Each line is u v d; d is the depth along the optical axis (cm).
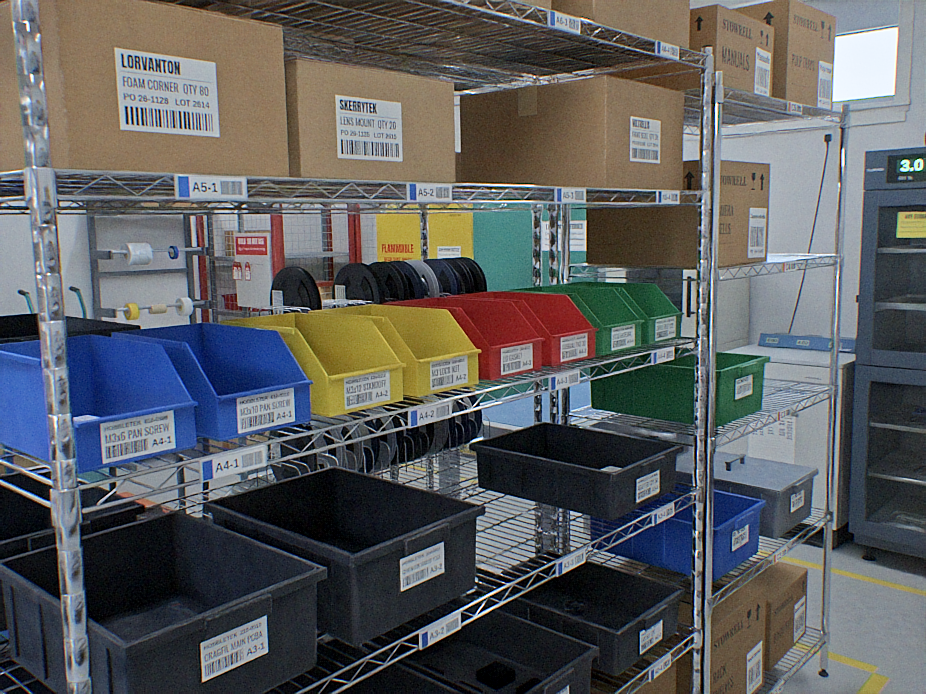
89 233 541.9
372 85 131.2
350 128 128.7
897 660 295.3
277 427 118.9
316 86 123.8
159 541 147.6
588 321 181.0
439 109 141.8
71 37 94.7
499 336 169.2
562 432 225.3
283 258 547.9
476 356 149.1
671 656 215.4
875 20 423.2
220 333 135.9
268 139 114.6
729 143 460.8
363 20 155.0
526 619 205.6
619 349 183.8
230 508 157.7
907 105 401.0
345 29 162.0
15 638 126.5
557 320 181.9
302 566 126.4
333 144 126.7
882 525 368.1
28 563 131.8
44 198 88.9
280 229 544.5
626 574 219.3
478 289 241.3
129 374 118.9
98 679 109.6
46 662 120.3
